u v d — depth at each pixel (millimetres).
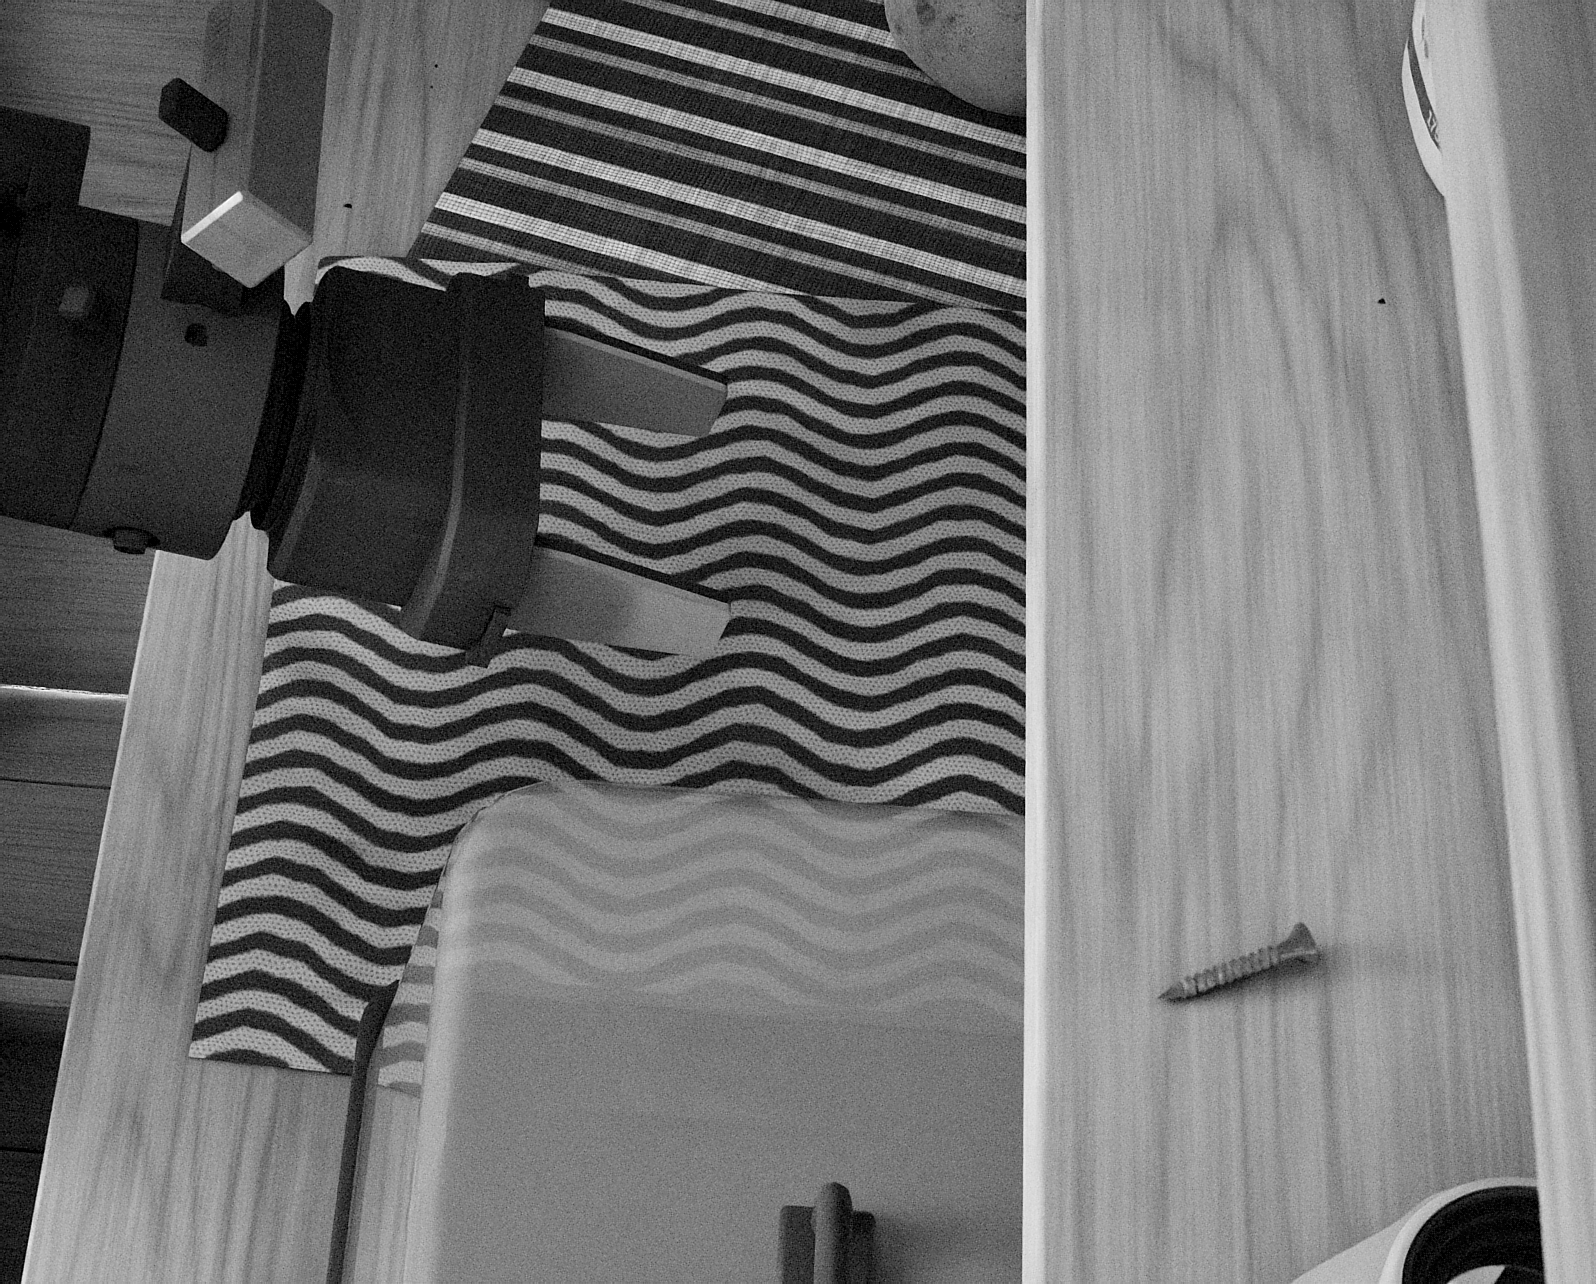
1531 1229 668
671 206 1402
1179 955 711
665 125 1429
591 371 1169
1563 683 330
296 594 1273
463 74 1442
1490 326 364
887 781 1245
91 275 1070
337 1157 1141
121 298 1070
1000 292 1389
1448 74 394
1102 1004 702
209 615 1267
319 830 1214
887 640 1280
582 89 1438
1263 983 708
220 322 1078
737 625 1278
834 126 1436
